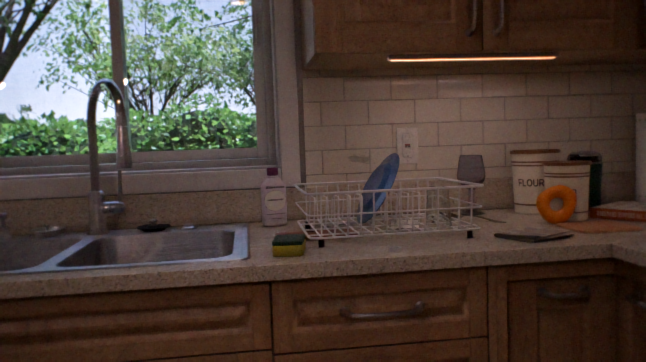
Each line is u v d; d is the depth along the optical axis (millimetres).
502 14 1418
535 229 1336
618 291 1244
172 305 1102
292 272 1106
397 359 1170
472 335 1189
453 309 1185
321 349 1147
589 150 1865
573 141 1855
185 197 1686
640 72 1873
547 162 1523
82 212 1649
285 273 1104
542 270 1203
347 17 1417
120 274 1063
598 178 1695
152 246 1543
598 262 1220
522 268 1197
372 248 1228
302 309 1142
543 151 1633
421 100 1778
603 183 1866
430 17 1445
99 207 1561
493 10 1459
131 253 1536
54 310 1072
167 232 1557
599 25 1501
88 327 1084
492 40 1463
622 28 1510
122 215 1664
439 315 1185
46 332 1074
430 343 1178
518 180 1685
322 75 1731
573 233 1282
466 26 1451
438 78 1781
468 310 1186
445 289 1181
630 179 1878
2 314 1060
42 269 1123
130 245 1536
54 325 1077
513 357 1227
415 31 1434
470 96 1799
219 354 1122
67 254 1277
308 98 1730
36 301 1067
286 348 1137
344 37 1411
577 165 1477
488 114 1810
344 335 1152
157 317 1103
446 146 1798
